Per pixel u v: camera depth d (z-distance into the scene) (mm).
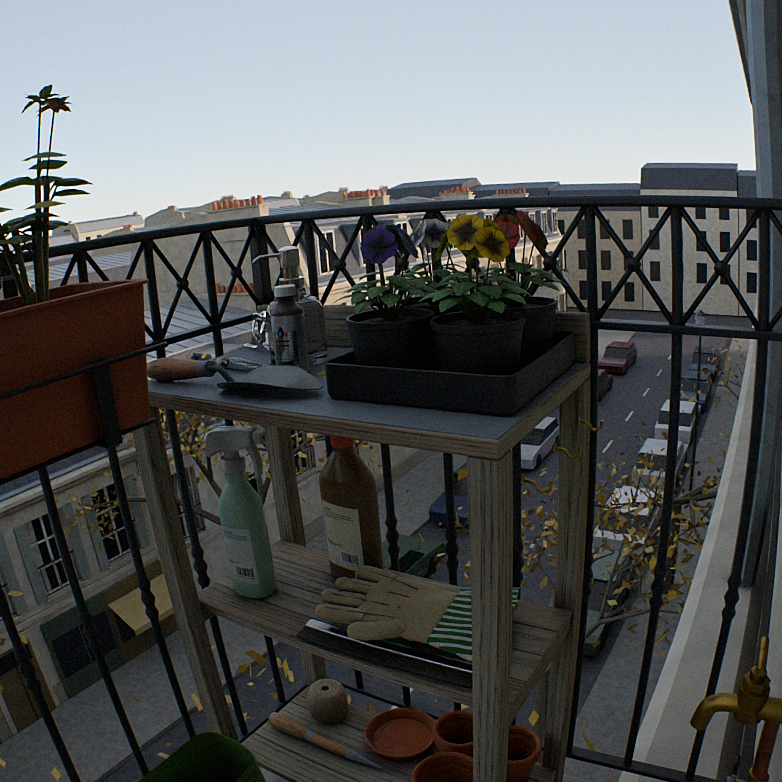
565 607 867
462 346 631
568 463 812
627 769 940
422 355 701
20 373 537
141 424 694
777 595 1327
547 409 666
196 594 928
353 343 708
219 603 935
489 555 598
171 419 938
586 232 782
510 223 701
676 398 774
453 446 588
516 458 916
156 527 884
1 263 663
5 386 525
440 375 638
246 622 891
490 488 579
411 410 659
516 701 704
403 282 676
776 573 1524
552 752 947
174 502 887
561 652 889
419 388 653
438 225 771
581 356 786
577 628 887
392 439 622
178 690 961
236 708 1083
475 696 655
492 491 579
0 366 518
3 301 657
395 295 670
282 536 1129
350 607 840
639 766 939
